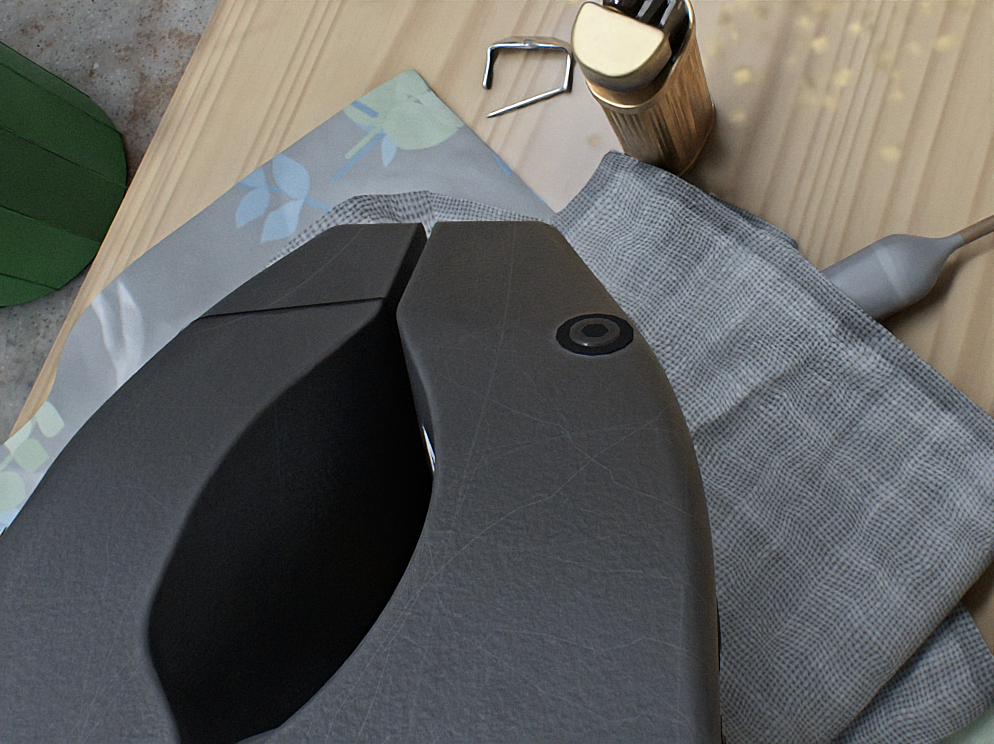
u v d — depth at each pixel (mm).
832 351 239
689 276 248
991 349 246
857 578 223
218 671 107
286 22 309
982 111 261
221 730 108
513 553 95
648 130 235
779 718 212
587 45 209
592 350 119
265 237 269
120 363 258
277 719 122
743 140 271
